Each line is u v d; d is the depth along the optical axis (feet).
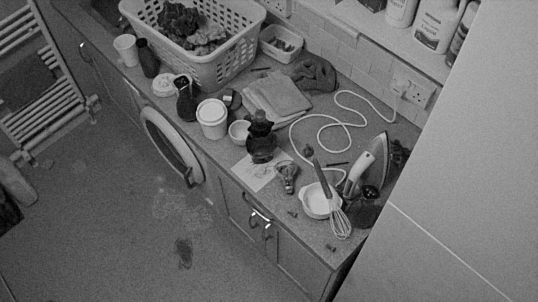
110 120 8.703
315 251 4.127
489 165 1.936
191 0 5.834
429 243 2.789
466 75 1.724
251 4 5.060
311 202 4.404
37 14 6.154
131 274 6.898
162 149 7.022
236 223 6.662
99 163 8.116
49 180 7.893
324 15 4.847
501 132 1.760
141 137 8.459
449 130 2.007
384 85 4.955
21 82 6.601
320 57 5.498
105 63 6.562
